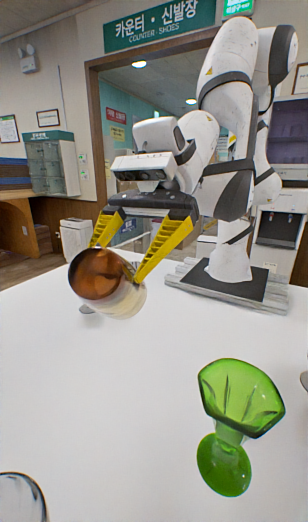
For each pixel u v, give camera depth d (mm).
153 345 595
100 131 2619
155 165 274
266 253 1759
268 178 690
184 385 485
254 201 733
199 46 1891
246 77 436
